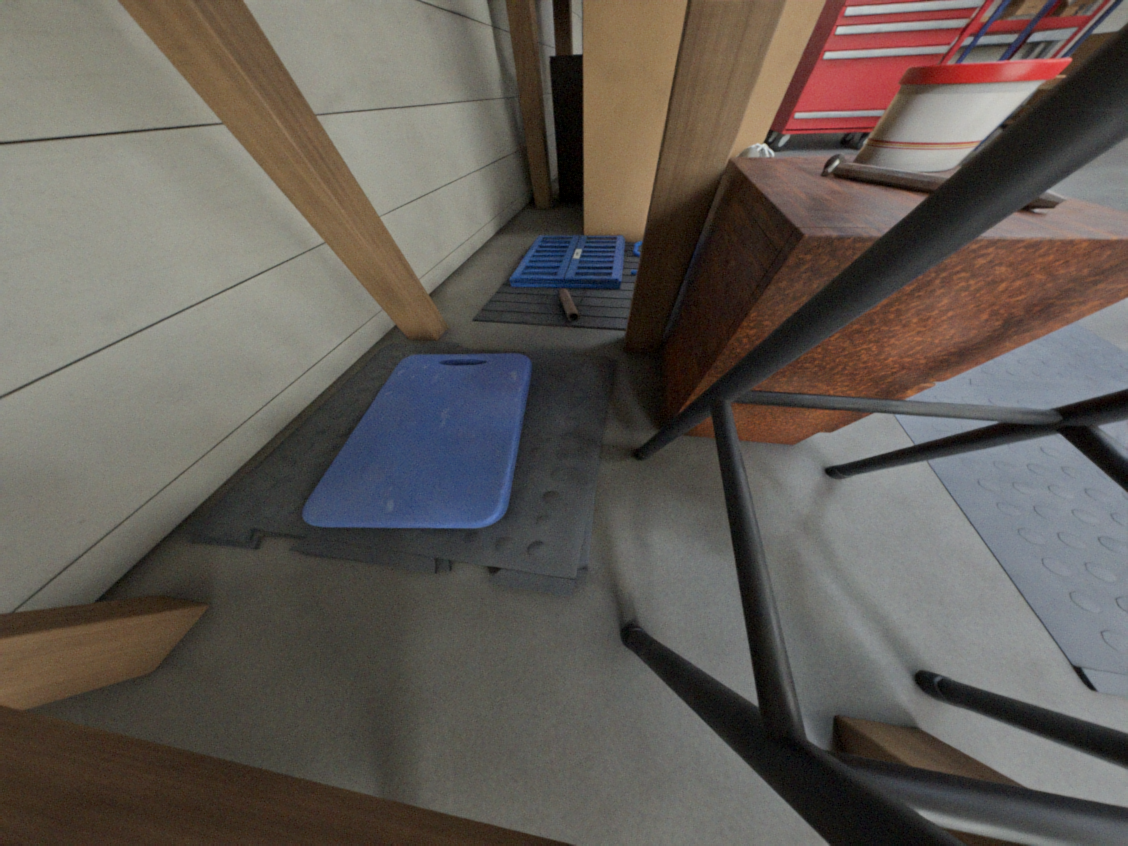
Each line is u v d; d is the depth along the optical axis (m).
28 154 0.223
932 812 0.080
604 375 0.480
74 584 0.273
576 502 0.335
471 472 0.336
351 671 0.249
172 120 0.288
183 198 0.302
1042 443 0.373
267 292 0.385
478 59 0.754
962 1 1.342
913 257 0.084
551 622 0.267
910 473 0.356
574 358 0.513
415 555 0.301
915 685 0.233
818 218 0.161
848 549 0.301
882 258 0.088
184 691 0.244
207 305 0.332
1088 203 0.164
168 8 0.220
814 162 0.266
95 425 0.271
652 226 0.325
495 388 0.429
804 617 0.264
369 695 0.239
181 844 0.098
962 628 0.256
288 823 0.108
